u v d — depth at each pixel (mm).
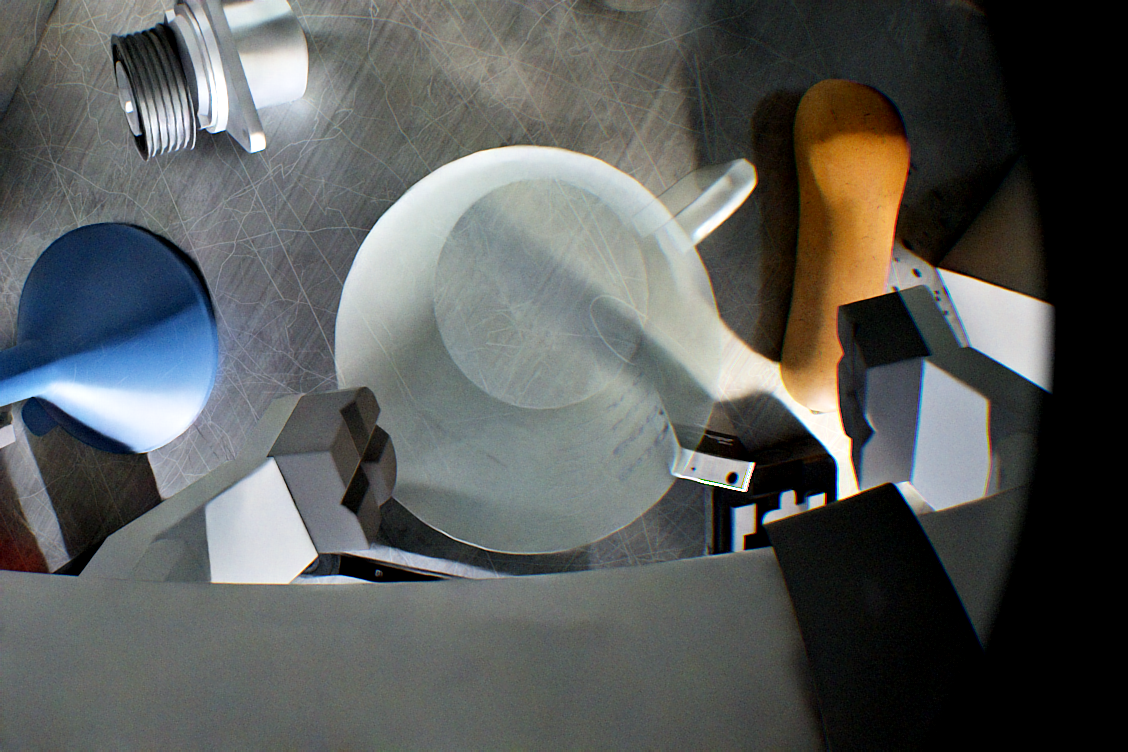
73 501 457
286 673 58
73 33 408
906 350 58
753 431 285
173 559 92
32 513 473
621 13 286
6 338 460
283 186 371
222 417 405
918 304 61
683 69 278
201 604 71
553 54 304
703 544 301
